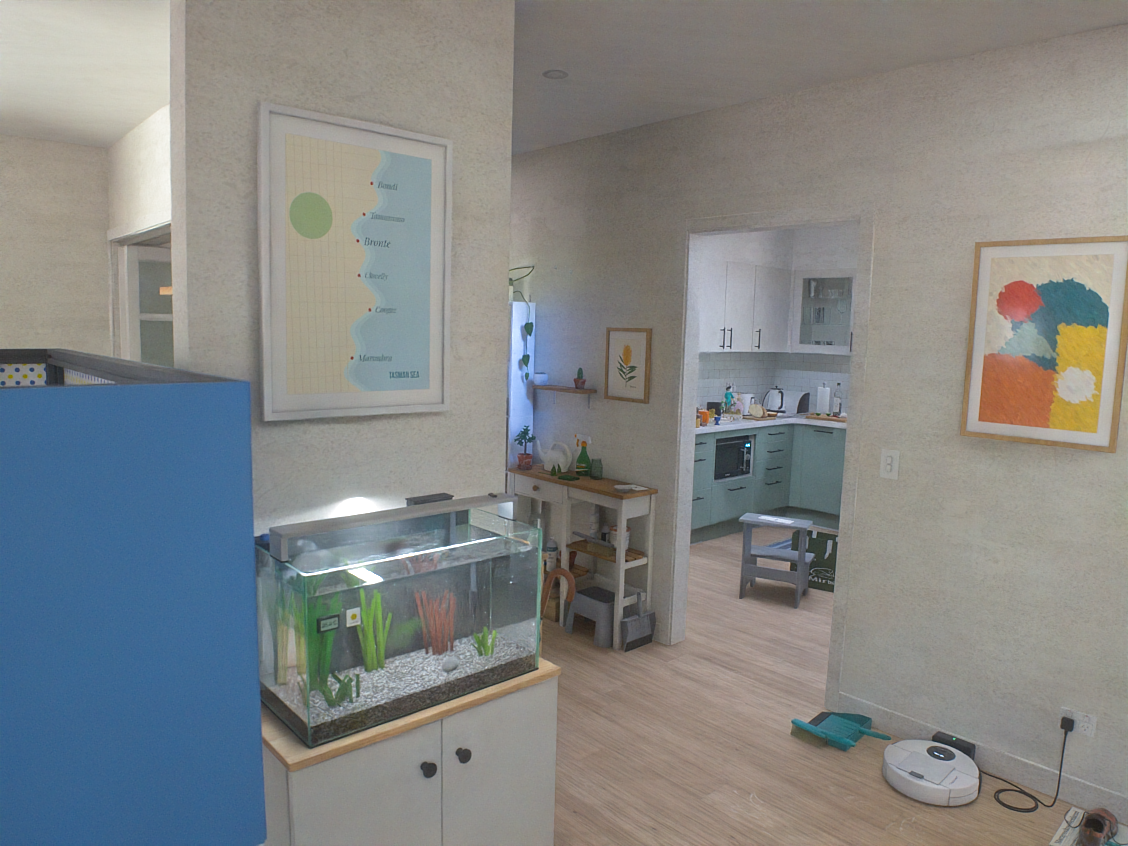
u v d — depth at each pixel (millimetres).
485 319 2149
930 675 2958
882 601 3091
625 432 4090
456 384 2107
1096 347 2456
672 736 3042
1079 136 2467
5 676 888
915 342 2929
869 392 3080
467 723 1751
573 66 3021
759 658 3806
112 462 947
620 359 4047
